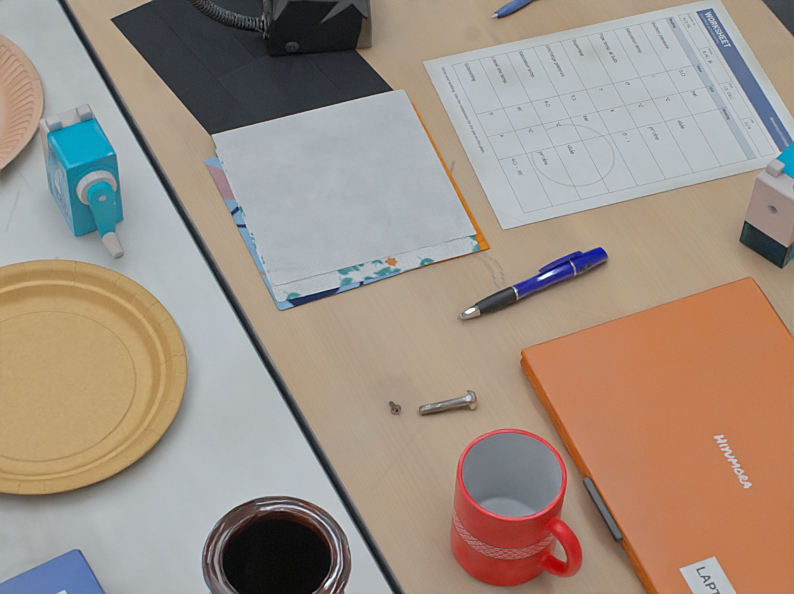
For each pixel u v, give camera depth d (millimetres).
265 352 1670
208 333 1678
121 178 1778
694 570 1531
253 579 1437
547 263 1737
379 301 1705
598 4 1933
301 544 1403
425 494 1590
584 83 1867
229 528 1361
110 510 1571
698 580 1526
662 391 1632
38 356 1656
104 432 1613
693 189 1794
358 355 1670
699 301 1690
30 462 1594
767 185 1687
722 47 1902
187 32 1891
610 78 1873
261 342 1675
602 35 1907
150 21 1898
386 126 1821
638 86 1868
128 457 1578
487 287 1718
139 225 1746
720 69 1885
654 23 1919
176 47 1878
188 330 1679
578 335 1663
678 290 1724
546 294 1716
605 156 1813
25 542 1551
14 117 1807
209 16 1849
